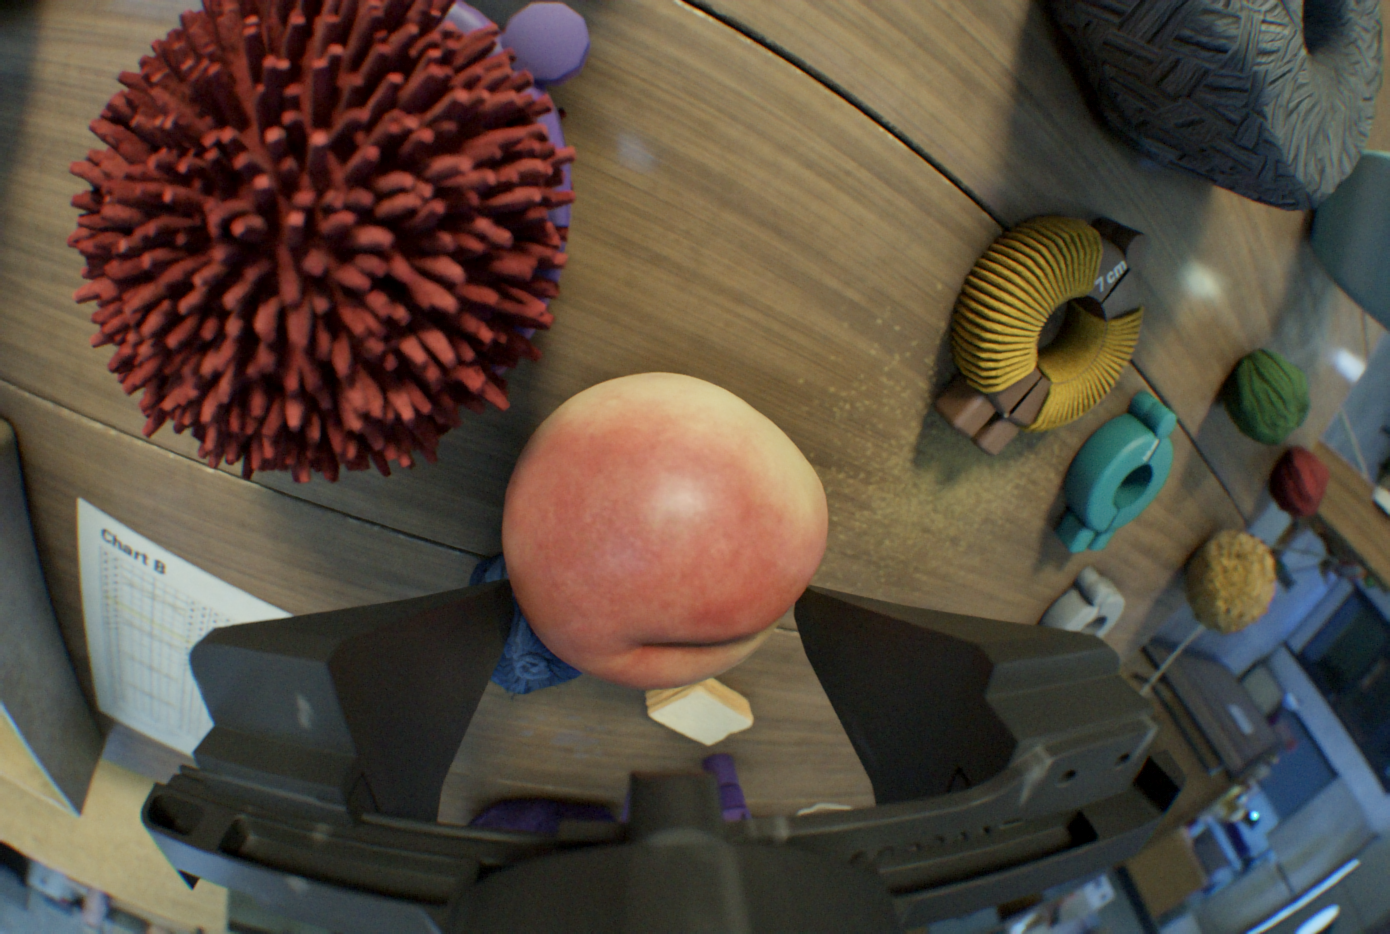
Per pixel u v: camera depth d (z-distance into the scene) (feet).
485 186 0.209
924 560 0.786
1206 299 0.600
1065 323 0.579
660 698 0.814
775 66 0.387
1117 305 0.504
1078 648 0.252
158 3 0.217
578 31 0.229
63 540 0.476
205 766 0.198
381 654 0.262
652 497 0.360
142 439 0.449
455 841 0.220
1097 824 0.225
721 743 1.003
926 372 0.593
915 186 0.467
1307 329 0.682
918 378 0.596
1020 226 0.496
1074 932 9.517
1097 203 0.497
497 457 0.558
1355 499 1.100
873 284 0.521
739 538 0.368
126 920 2.373
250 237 0.168
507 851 0.220
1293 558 8.056
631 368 0.530
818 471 0.648
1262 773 5.539
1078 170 0.471
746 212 0.461
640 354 0.523
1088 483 0.694
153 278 0.176
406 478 0.551
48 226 0.281
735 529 0.367
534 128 0.229
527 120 0.233
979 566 0.827
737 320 0.521
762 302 0.514
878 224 0.485
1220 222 0.527
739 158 0.431
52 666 0.526
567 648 0.407
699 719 0.836
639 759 0.989
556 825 0.973
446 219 0.222
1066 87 0.414
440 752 0.323
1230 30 0.198
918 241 0.501
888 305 0.537
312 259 0.182
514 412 0.533
